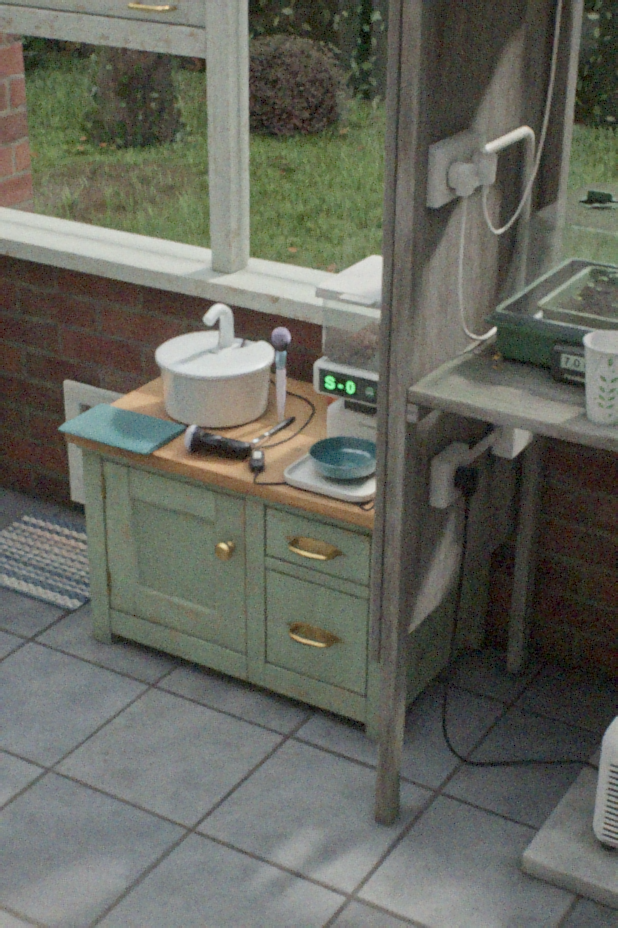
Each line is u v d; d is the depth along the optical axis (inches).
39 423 134.88
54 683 111.52
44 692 110.46
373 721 104.69
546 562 111.91
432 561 96.51
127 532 110.70
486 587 114.74
